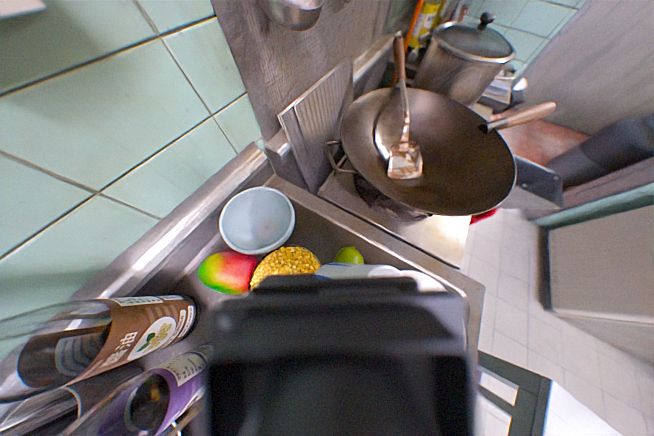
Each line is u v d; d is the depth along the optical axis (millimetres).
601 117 1779
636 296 743
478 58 385
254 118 291
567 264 1022
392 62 689
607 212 1045
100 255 194
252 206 329
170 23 158
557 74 1701
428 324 56
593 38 1462
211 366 50
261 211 340
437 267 336
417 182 411
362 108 386
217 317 66
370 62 532
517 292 1105
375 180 356
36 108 122
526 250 1241
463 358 51
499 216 1353
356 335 52
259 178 360
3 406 172
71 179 151
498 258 1198
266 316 64
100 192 172
